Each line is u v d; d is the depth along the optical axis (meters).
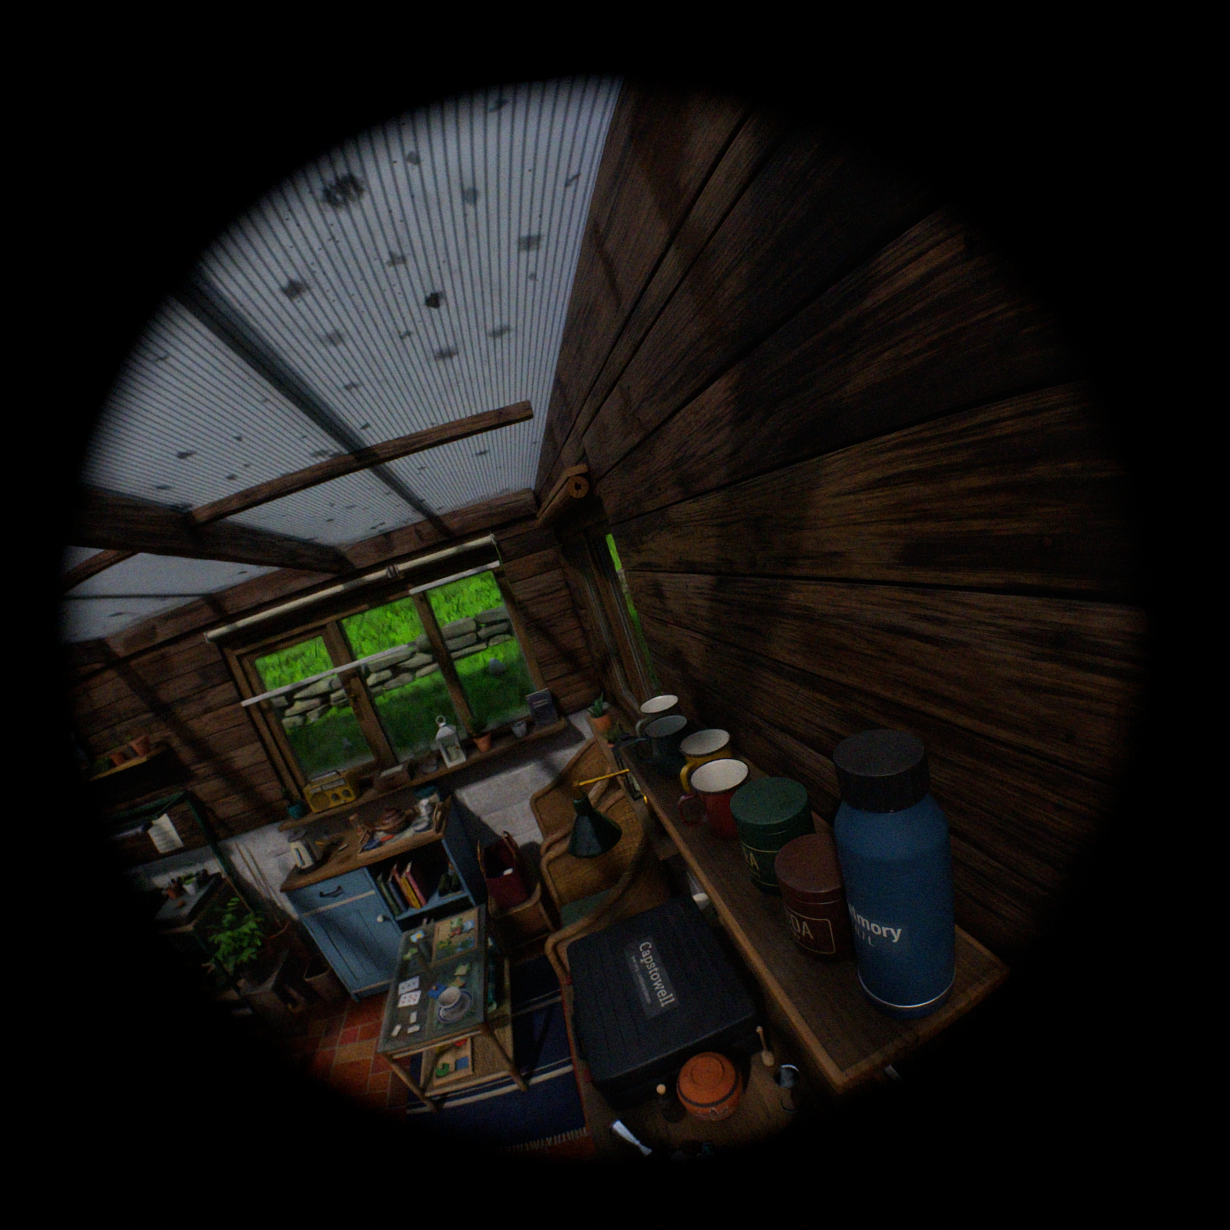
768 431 0.464
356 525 2.071
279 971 2.105
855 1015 0.360
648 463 0.813
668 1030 0.807
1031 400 0.221
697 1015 0.821
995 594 0.288
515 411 1.327
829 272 0.316
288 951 2.252
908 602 0.365
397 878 2.252
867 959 0.345
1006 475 0.252
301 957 2.389
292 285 0.590
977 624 0.307
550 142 0.503
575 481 1.233
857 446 0.360
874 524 0.372
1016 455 0.241
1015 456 0.242
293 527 1.739
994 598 0.288
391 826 2.278
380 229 0.556
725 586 0.686
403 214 0.545
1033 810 0.299
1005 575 0.275
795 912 0.425
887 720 0.438
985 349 0.235
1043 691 0.270
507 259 0.715
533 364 1.135
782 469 0.466
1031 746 0.289
